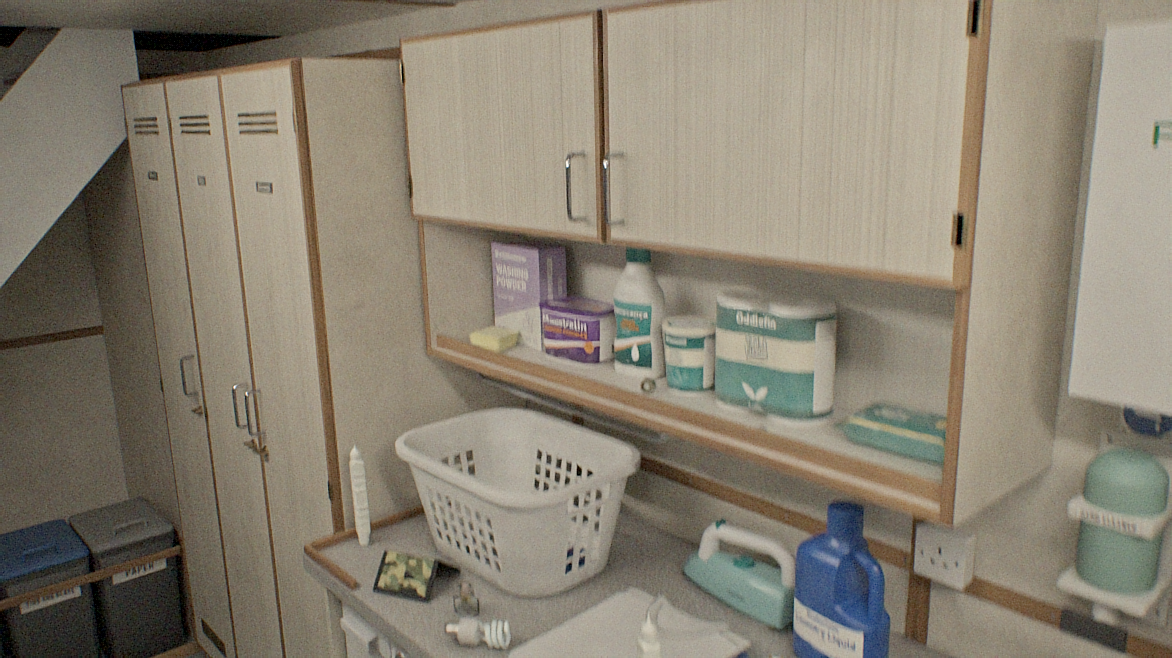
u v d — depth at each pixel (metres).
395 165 2.004
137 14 2.353
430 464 1.817
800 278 1.640
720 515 1.912
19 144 2.607
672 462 1.994
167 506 3.280
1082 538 1.254
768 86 1.248
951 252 1.092
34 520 3.506
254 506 2.440
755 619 1.662
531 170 1.670
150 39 3.505
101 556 2.993
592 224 1.569
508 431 2.141
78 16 2.365
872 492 1.257
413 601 1.767
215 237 2.313
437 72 1.844
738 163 1.310
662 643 1.555
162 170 2.537
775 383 1.515
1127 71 1.070
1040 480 1.388
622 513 2.134
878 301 1.529
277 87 1.887
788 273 1.658
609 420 1.772
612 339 1.914
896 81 1.107
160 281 2.728
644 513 2.094
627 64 1.442
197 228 2.402
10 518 3.450
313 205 1.898
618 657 1.517
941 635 1.563
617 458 1.905
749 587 1.674
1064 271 1.282
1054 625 1.407
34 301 3.387
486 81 1.726
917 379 1.500
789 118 1.232
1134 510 1.192
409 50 1.908
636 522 2.085
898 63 1.102
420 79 1.896
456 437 2.078
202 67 3.646
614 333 1.915
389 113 1.974
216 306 2.395
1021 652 1.459
